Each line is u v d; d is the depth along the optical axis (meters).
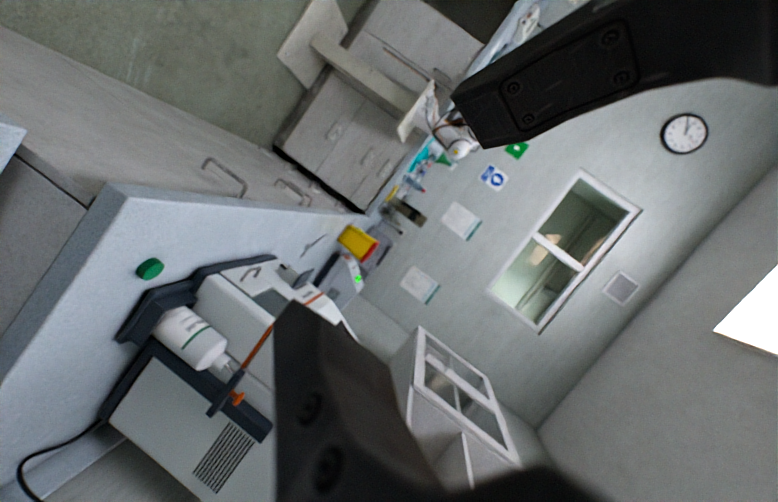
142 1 1.161
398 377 1.674
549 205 2.764
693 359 2.067
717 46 0.076
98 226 0.445
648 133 2.628
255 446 0.690
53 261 0.457
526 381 2.818
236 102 1.823
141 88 1.337
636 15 0.082
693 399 1.920
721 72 0.080
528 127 0.112
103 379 0.675
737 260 2.264
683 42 0.080
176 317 0.619
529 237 2.793
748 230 2.351
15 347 0.466
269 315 0.706
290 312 0.086
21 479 0.611
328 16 2.006
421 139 2.181
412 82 2.202
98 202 0.443
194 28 1.366
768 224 2.259
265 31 1.684
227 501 0.703
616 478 2.004
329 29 2.093
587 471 2.188
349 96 2.254
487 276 2.818
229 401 0.661
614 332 2.719
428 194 2.846
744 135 2.558
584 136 2.682
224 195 0.799
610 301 2.713
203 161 0.942
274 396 0.066
